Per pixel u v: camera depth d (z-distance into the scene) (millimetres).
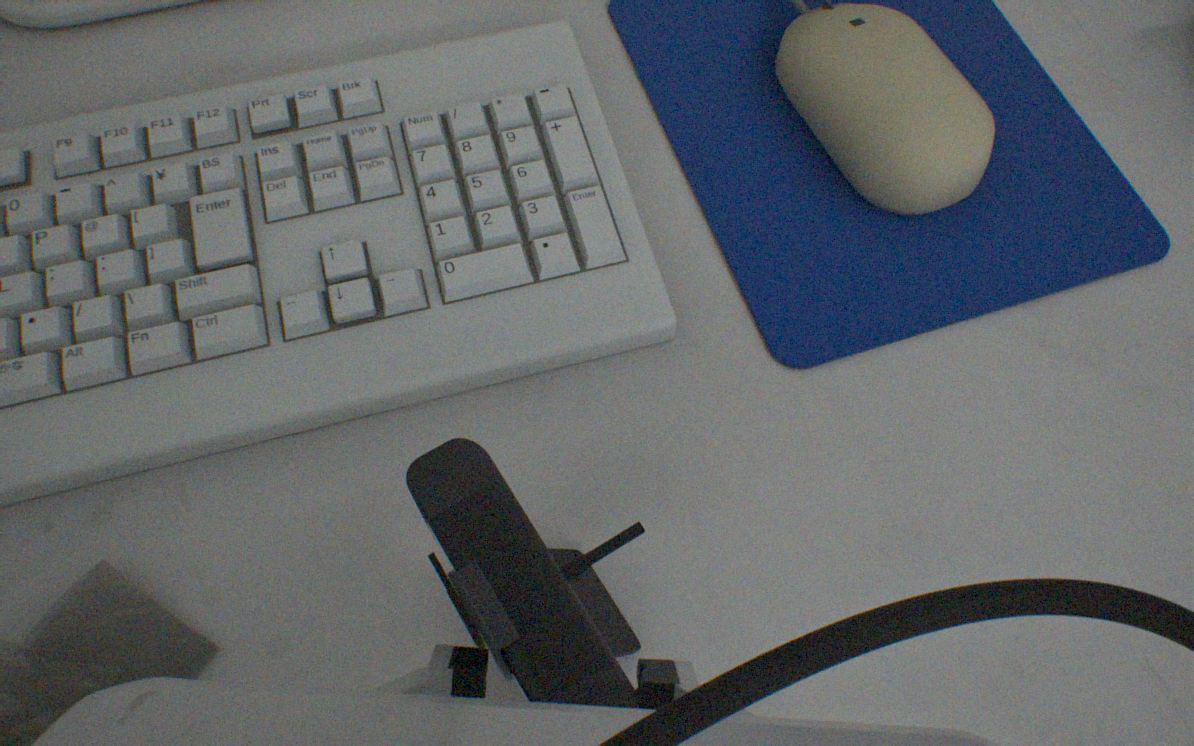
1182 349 373
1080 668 315
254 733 185
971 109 381
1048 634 321
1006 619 323
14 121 427
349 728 190
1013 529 338
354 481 346
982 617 125
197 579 329
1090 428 357
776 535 337
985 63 442
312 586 328
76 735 171
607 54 448
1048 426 357
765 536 337
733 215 400
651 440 354
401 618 323
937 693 312
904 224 398
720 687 122
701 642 319
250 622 322
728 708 121
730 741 198
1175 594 327
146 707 190
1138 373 368
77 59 445
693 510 341
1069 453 352
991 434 356
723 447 353
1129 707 310
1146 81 441
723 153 416
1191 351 373
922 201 388
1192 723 307
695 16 456
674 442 354
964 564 332
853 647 122
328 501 342
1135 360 371
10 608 324
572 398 362
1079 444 354
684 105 429
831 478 347
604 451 352
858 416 359
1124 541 336
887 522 339
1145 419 359
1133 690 312
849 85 391
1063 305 383
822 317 376
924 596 126
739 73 438
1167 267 392
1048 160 415
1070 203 404
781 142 419
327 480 346
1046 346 374
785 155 415
